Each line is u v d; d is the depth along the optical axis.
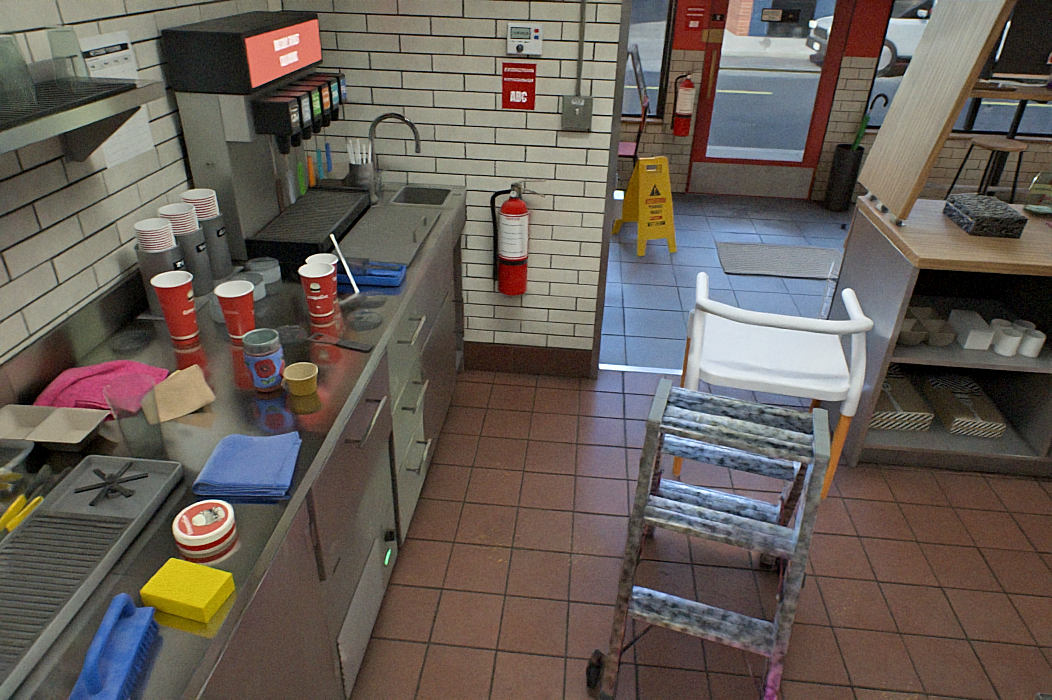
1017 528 2.552
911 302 3.006
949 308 2.965
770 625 1.807
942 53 2.492
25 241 1.522
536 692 1.947
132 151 1.849
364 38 2.703
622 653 1.877
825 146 5.559
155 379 1.603
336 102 2.360
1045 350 2.672
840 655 2.078
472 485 2.675
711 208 5.554
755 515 2.154
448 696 1.930
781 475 1.950
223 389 1.590
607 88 2.706
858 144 5.436
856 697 1.961
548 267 3.088
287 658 1.321
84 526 1.208
